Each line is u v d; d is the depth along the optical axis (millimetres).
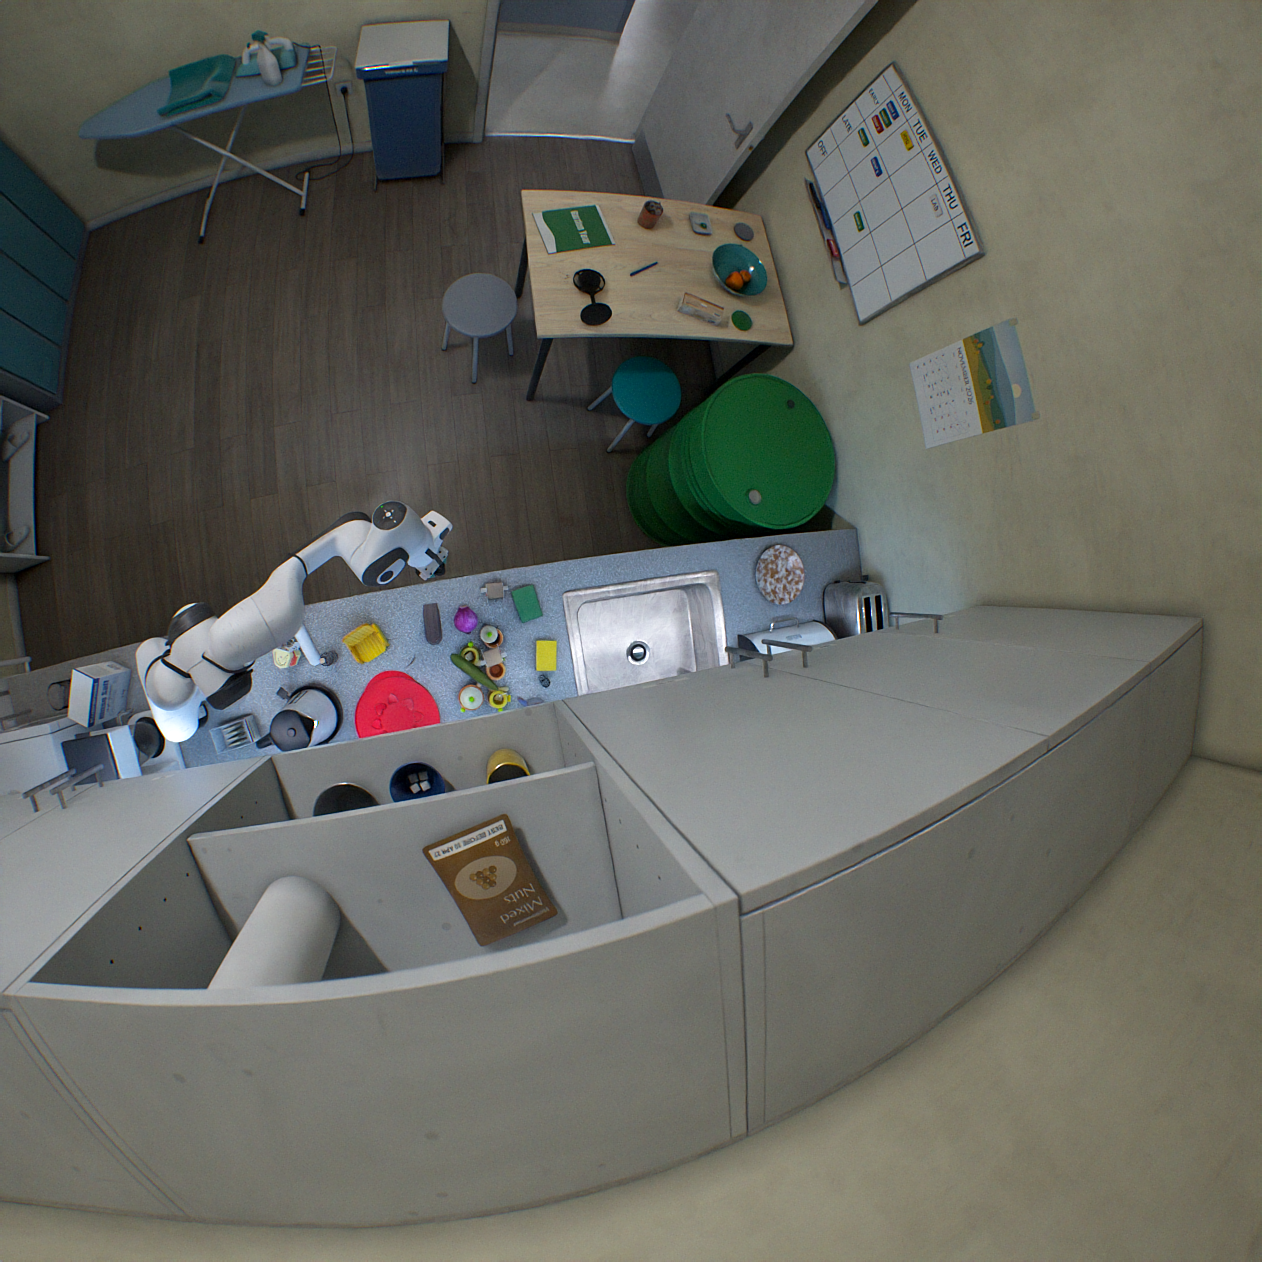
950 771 410
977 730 483
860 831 354
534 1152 284
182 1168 188
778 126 1454
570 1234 261
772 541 1706
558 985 275
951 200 959
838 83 1079
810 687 787
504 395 2239
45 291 1108
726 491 1670
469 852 565
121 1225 147
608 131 2199
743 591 1688
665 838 402
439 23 1085
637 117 2235
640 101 2223
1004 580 1231
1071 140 550
